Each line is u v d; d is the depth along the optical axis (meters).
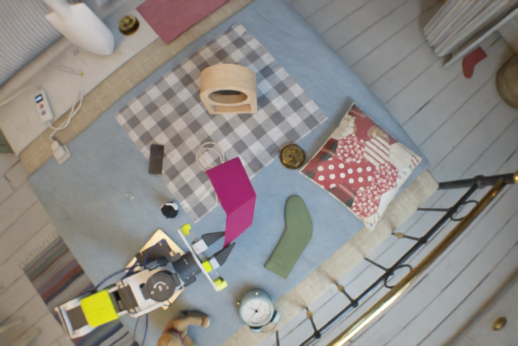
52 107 0.989
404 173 0.917
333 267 0.956
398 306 1.512
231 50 1.022
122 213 0.950
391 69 1.664
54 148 0.948
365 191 0.897
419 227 1.563
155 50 1.027
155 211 0.954
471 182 0.825
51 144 0.981
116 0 1.058
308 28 1.035
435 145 1.619
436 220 1.570
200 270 0.588
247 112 0.987
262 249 0.949
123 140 0.978
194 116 0.992
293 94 1.008
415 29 1.701
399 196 0.992
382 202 0.903
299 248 0.941
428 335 1.498
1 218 1.513
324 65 1.021
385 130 0.961
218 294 0.929
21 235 1.505
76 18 0.791
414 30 1.700
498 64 1.693
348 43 1.676
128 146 0.976
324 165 0.911
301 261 0.947
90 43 0.885
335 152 0.912
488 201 0.681
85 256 0.923
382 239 0.975
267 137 0.989
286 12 1.037
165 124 0.987
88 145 0.973
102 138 0.977
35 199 1.531
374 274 1.530
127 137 0.980
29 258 1.492
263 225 0.958
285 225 0.959
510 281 1.529
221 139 0.985
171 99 0.997
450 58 1.686
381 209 0.912
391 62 1.669
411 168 0.940
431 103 1.647
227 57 1.018
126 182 0.962
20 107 0.985
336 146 0.916
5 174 1.542
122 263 0.931
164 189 0.963
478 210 0.678
